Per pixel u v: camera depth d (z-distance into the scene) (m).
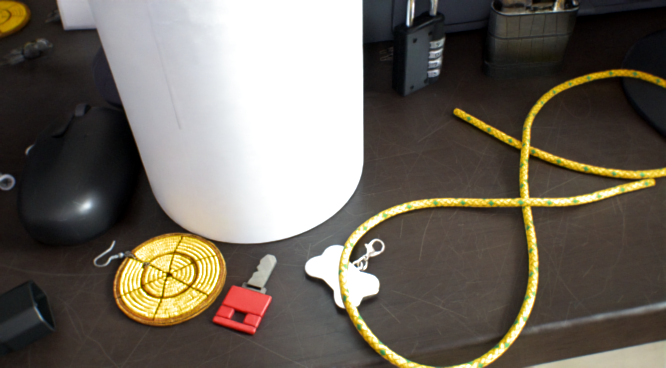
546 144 0.408
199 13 0.250
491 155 0.401
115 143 0.371
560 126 0.420
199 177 0.319
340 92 0.314
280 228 0.348
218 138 0.297
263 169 0.314
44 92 0.454
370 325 0.317
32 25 0.518
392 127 0.422
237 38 0.260
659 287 0.330
